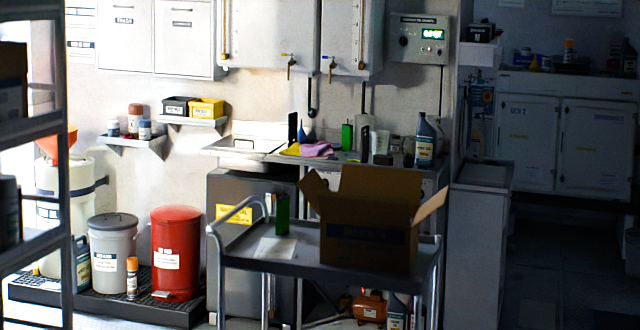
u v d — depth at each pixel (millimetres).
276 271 2836
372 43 4347
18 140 2532
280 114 4869
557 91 5994
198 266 4799
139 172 5207
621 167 5922
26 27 5048
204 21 4681
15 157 5206
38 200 2842
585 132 5955
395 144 4556
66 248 2827
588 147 5962
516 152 6120
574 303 5179
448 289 4529
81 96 5255
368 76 4378
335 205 2802
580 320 4927
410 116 4639
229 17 4558
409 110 4636
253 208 4513
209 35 4684
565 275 5658
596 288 5442
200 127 5036
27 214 5240
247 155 4435
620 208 5955
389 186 3120
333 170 4397
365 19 4332
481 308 4488
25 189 5218
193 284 4766
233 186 4530
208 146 4589
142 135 4932
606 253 6139
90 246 4827
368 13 4323
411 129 4648
